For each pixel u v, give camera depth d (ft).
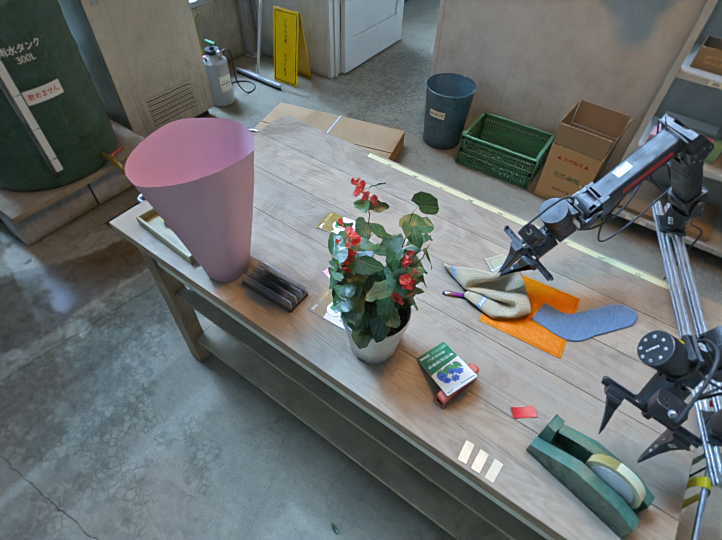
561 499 2.739
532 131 8.936
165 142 3.240
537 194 8.530
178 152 3.343
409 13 14.459
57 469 5.132
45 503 4.899
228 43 11.672
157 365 6.024
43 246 7.400
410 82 11.406
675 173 3.631
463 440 2.962
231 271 3.693
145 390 5.786
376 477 4.692
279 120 5.478
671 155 3.207
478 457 2.890
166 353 6.146
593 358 3.392
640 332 3.557
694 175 3.555
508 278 3.852
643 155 3.227
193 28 8.740
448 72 9.408
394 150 8.946
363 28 11.429
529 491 2.765
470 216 4.411
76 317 6.496
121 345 6.211
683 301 3.686
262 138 5.216
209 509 4.898
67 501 4.917
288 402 5.166
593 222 3.383
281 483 5.088
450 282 3.851
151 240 4.097
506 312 3.572
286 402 5.165
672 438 2.444
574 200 3.253
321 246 4.096
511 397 3.170
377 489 5.070
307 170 4.836
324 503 4.963
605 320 3.610
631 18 7.032
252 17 11.703
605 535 2.617
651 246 7.725
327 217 4.339
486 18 8.310
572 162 7.733
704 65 6.011
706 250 7.239
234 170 2.945
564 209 3.227
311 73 11.603
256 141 5.173
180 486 5.043
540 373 3.299
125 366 6.003
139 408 5.627
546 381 3.257
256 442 5.383
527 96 8.735
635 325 3.600
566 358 3.387
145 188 2.794
